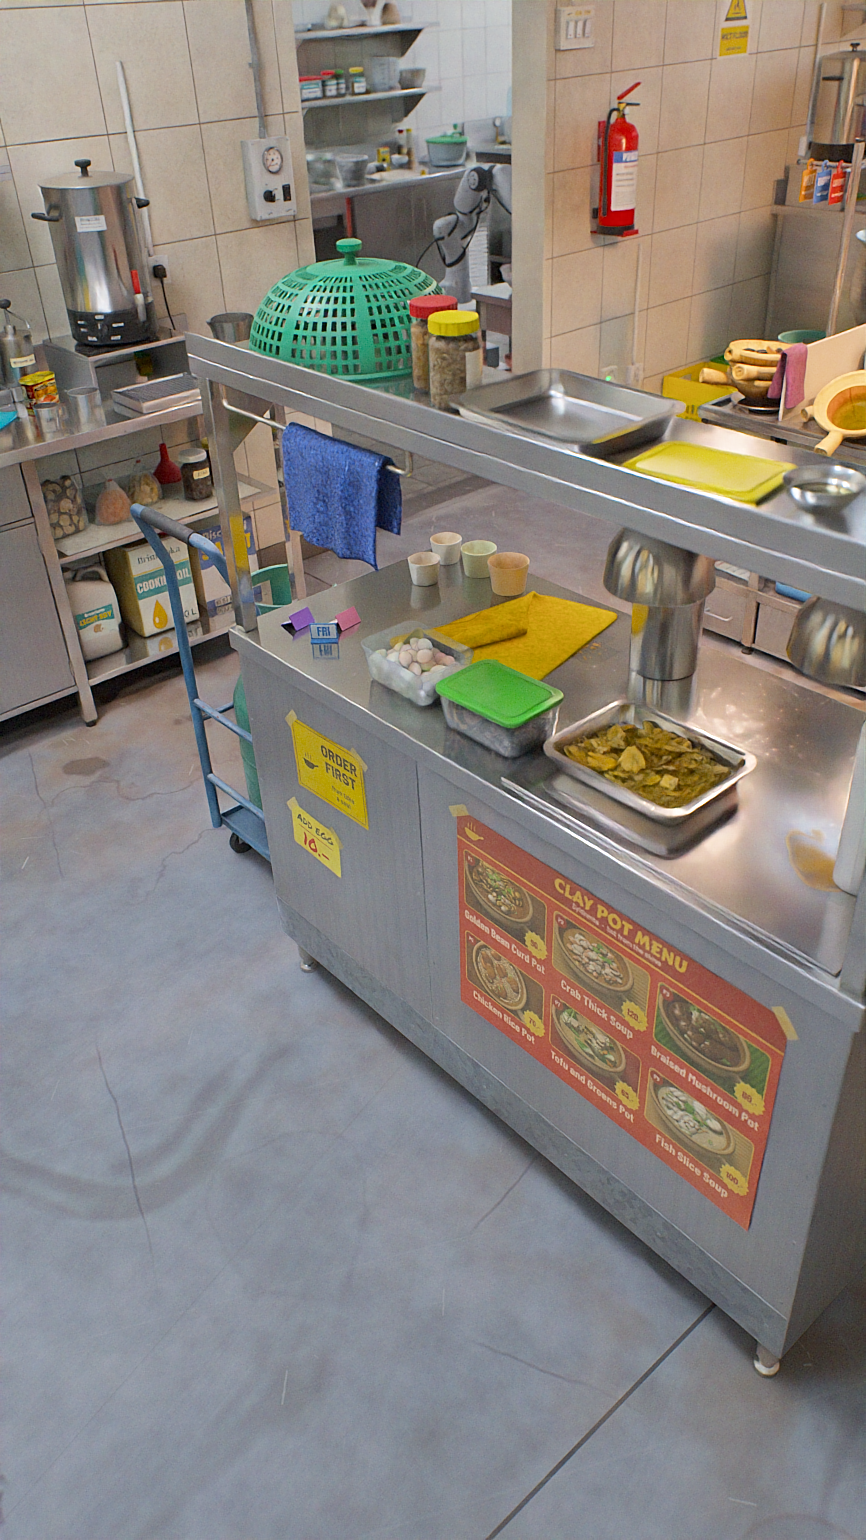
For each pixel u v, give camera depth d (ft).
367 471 5.261
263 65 11.622
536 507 15.576
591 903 5.272
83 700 11.181
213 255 12.069
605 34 14.302
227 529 6.504
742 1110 5.038
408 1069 7.648
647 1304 6.250
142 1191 6.962
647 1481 5.533
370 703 6.132
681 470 4.274
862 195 17.357
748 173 17.072
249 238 12.258
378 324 5.435
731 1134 5.168
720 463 4.316
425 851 6.244
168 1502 5.545
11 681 10.612
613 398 4.890
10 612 10.334
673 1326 6.145
